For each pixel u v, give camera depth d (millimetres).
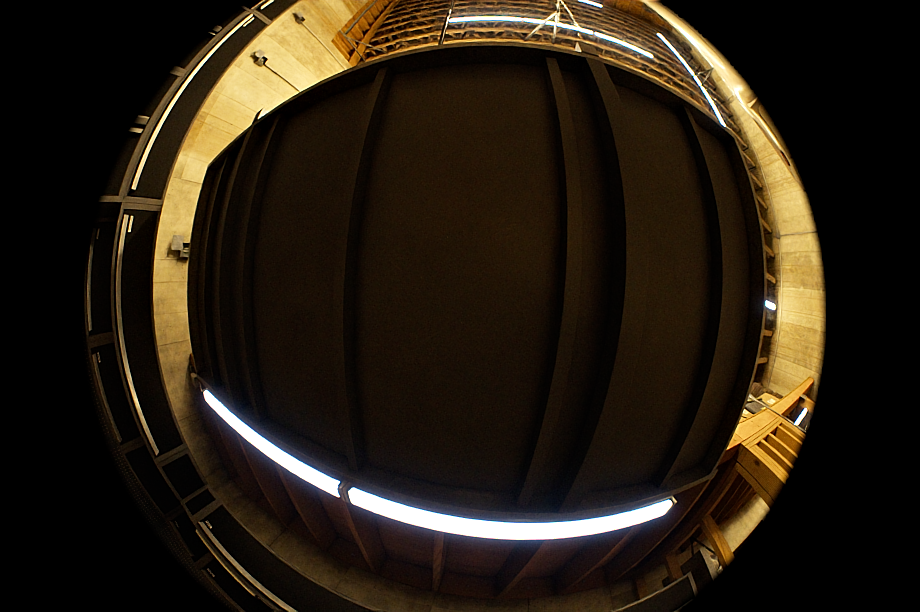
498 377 420
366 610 285
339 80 365
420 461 476
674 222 313
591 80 258
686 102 179
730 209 247
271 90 954
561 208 360
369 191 431
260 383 570
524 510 381
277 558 378
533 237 383
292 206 476
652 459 365
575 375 392
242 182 487
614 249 330
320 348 494
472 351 425
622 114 248
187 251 817
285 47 681
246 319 519
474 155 384
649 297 347
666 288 336
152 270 377
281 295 507
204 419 952
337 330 430
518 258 392
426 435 463
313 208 463
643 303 292
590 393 389
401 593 628
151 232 320
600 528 398
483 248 402
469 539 757
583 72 275
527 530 443
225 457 1031
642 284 289
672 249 323
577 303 342
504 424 428
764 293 188
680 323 333
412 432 469
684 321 330
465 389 435
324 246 464
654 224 327
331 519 949
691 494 394
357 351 472
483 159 382
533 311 397
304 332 500
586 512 345
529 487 390
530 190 373
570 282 341
